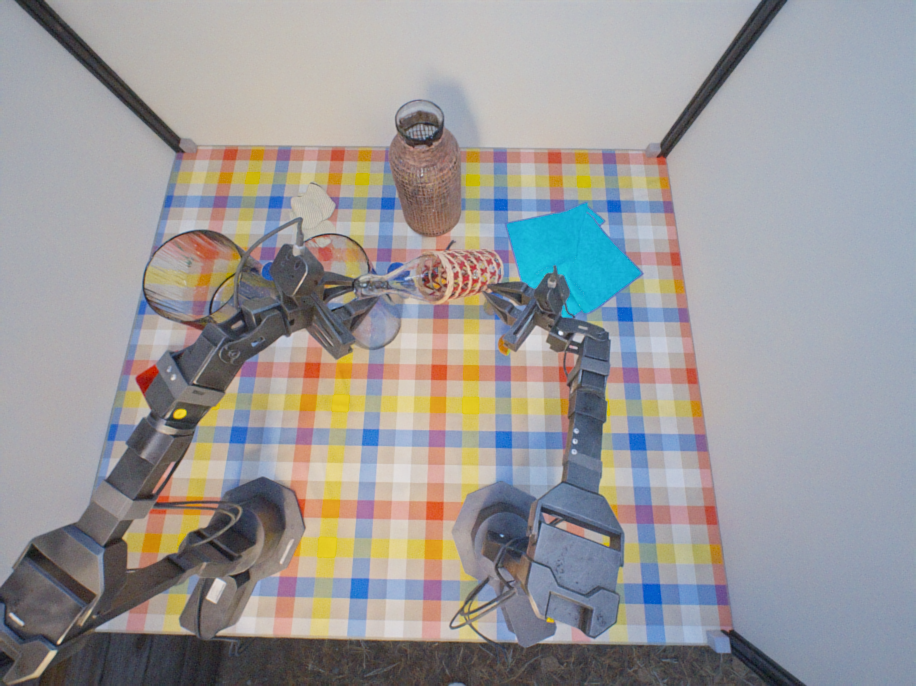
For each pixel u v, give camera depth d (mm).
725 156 751
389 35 701
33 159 657
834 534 519
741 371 700
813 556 550
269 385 828
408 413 812
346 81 798
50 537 349
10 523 631
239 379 832
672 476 777
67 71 710
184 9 659
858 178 494
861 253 489
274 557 733
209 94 834
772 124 636
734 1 632
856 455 492
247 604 721
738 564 699
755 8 640
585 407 464
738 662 1401
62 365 712
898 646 439
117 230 822
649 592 724
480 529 678
